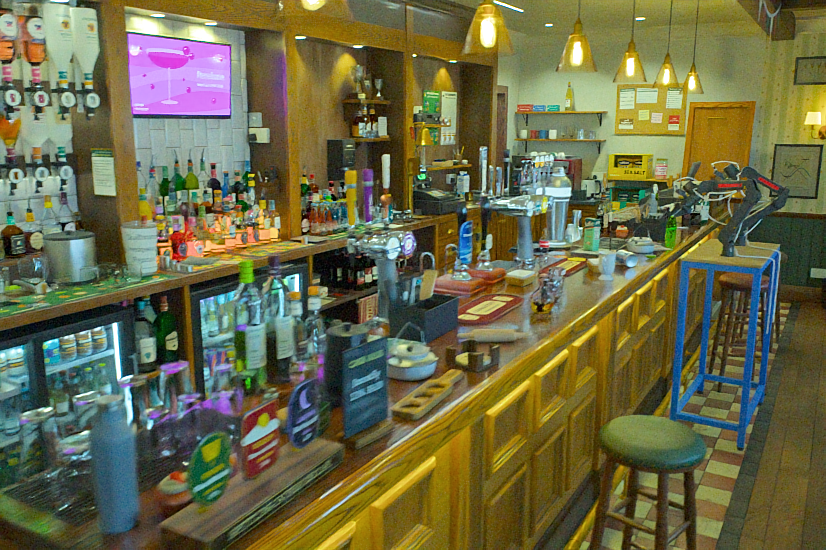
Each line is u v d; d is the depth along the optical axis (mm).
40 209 3385
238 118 4424
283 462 1429
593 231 3927
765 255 3949
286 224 4491
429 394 1854
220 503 1275
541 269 3480
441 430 1715
